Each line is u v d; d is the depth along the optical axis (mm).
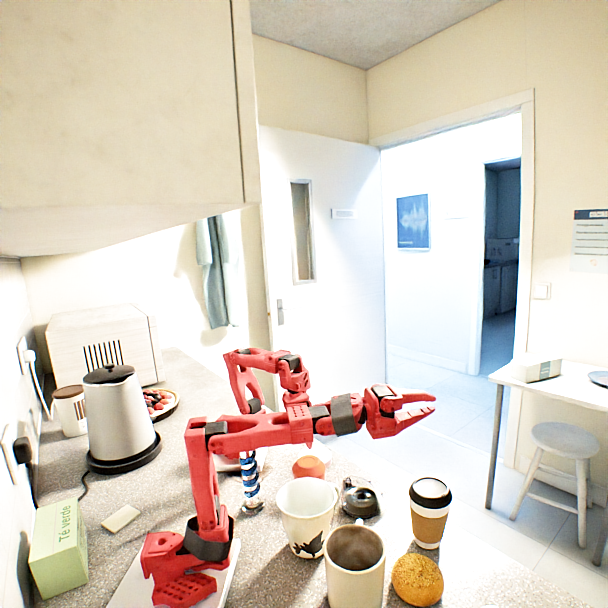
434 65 1972
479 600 432
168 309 1796
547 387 1402
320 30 1859
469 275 3317
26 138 198
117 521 607
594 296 1549
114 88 223
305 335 2192
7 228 301
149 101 238
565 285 1645
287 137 1935
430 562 467
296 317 2131
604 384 1330
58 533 492
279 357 684
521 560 1392
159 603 433
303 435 436
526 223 1734
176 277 1800
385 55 2167
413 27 1852
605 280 1502
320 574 496
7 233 346
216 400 1136
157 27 232
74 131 213
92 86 215
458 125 1965
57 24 197
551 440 1520
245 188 294
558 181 1587
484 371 3527
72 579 472
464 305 3412
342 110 2302
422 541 520
